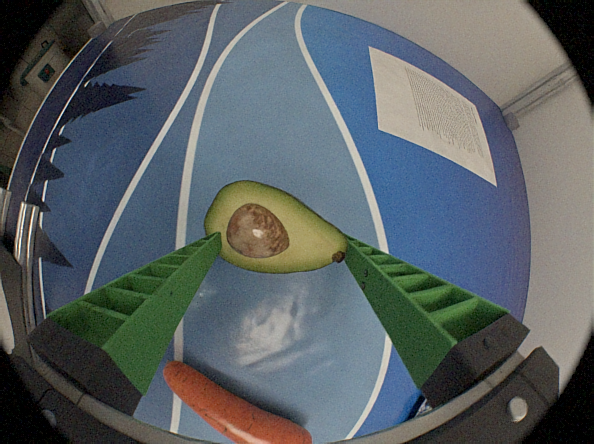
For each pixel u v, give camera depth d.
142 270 0.072
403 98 0.224
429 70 0.258
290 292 0.166
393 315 0.066
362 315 0.171
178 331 0.146
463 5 0.125
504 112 0.293
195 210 0.166
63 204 0.140
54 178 0.140
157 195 0.163
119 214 0.154
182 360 0.141
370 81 0.221
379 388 0.159
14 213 0.108
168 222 0.161
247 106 0.189
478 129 0.252
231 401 0.119
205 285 0.157
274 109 0.192
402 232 0.189
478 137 0.247
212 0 0.228
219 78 0.191
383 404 0.155
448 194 0.208
